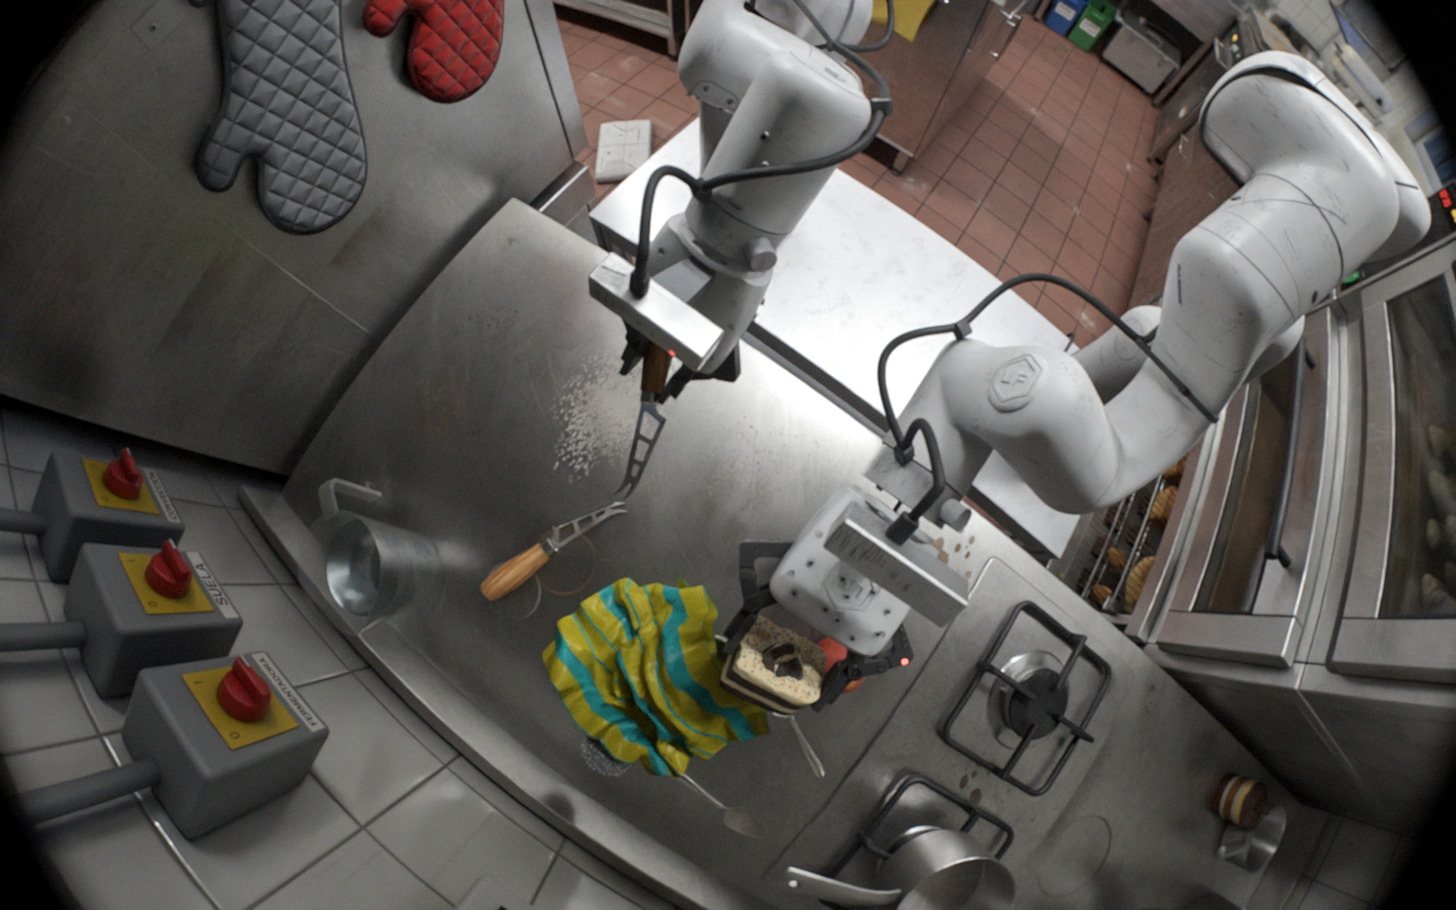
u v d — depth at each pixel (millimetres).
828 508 351
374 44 338
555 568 573
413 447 593
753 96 246
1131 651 569
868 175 1749
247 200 331
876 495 601
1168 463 257
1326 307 490
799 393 621
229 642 268
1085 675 557
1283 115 132
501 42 448
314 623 448
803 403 619
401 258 580
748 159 266
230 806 178
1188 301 215
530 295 637
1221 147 183
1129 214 1810
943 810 522
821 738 544
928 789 527
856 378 700
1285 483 449
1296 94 121
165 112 201
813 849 511
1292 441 461
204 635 240
